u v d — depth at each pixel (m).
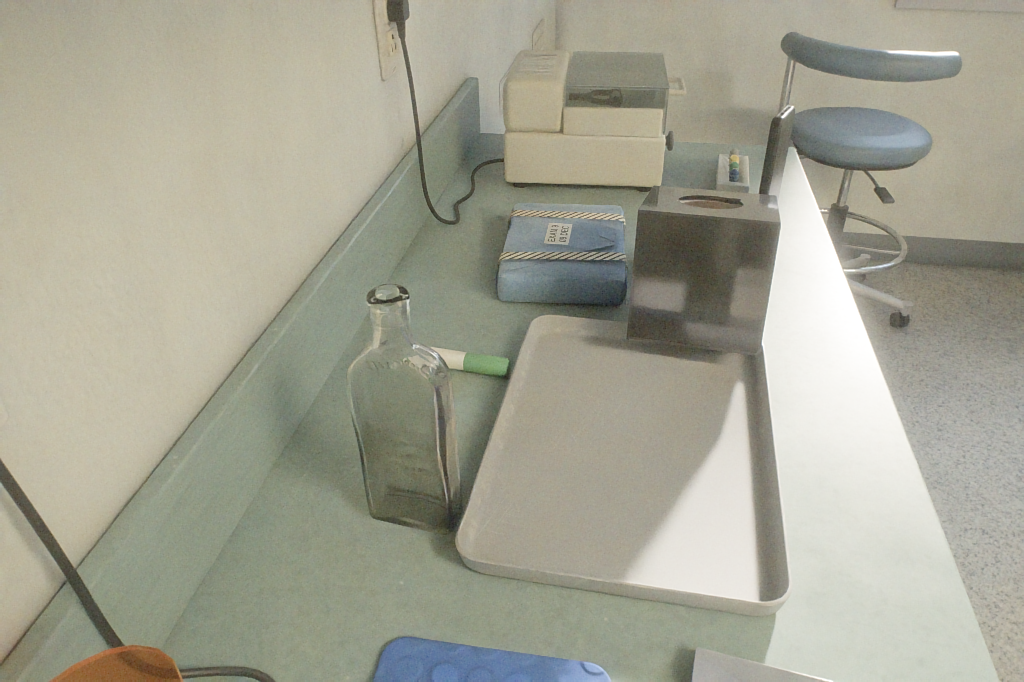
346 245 0.786
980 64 2.312
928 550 0.568
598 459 0.652
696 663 0.482
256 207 0.627
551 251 0.894
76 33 0.411
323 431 0.693
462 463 0.656
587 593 0.542
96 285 0.445
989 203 2.550
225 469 0.573
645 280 0.724
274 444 0.652
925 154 2.025
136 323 0.485
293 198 0.693
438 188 1.116
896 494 0.617
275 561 0.570
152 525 0.487
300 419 0.702
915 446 1.908
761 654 0.499
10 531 0.395
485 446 0.673
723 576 0.548
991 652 1.426
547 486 0.626
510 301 0.875
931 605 0.528
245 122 0.597
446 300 0.883
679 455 0.654
